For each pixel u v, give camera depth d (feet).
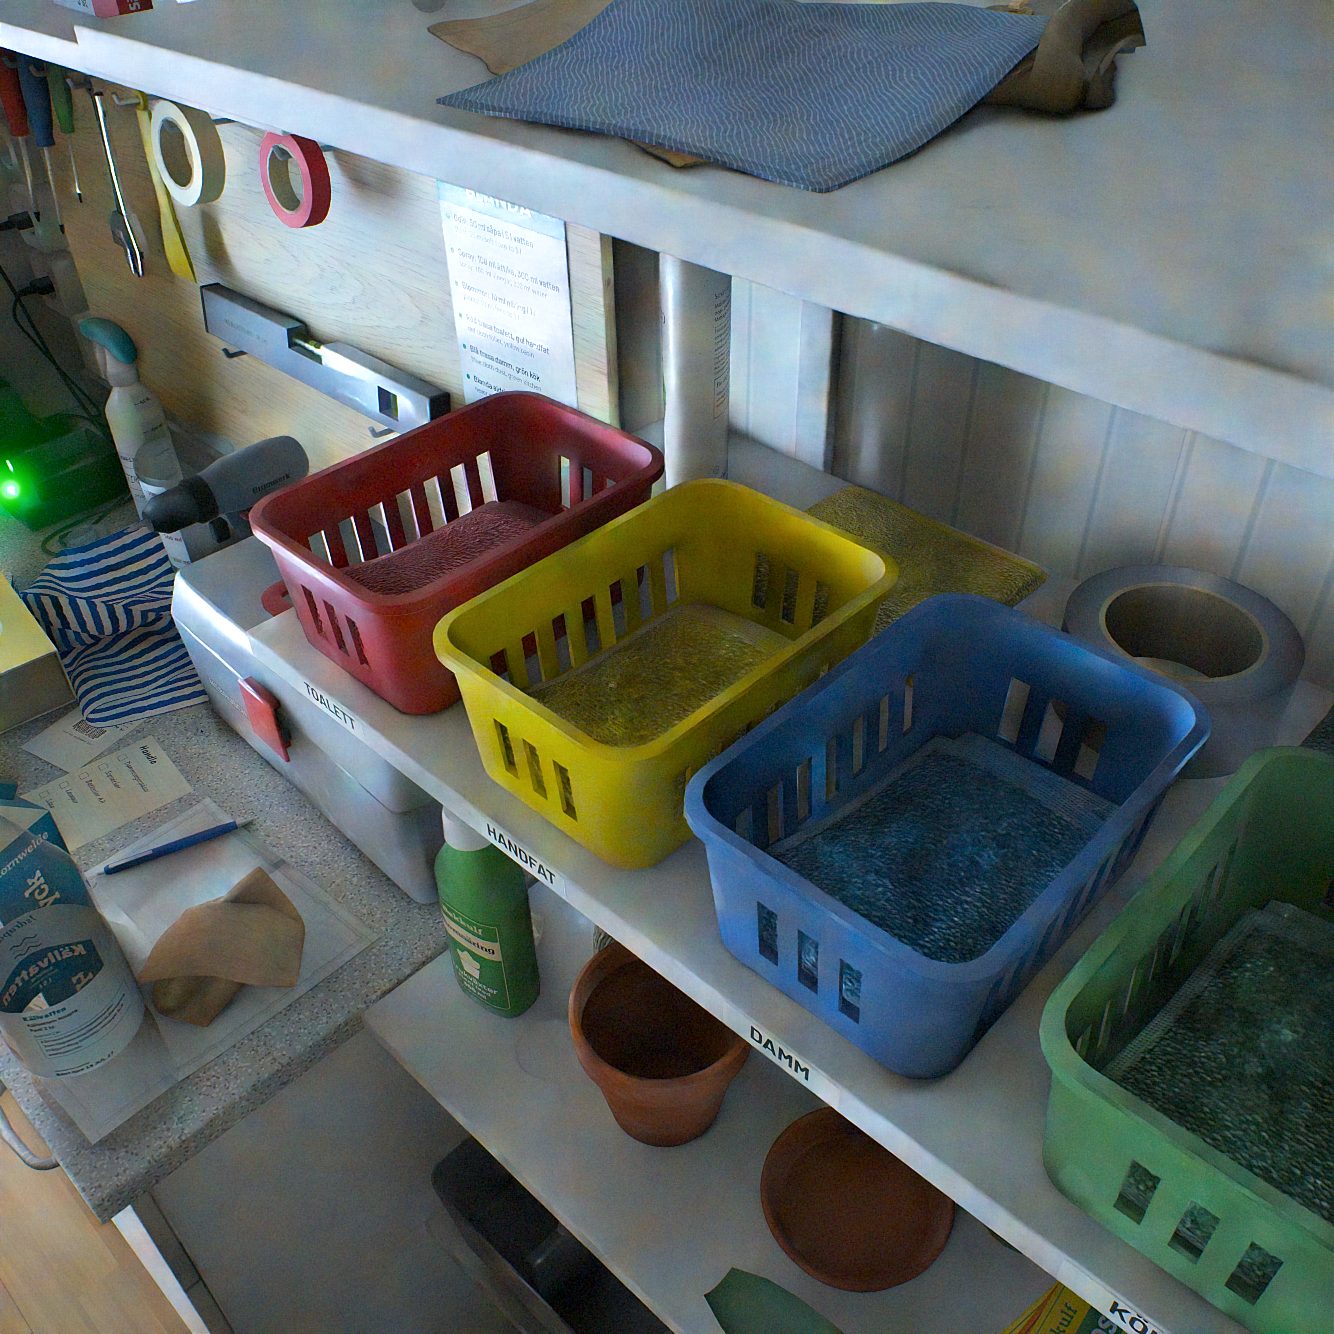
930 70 1.174
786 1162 2.707
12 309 5.404
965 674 1.932
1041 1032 1.286
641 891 1.793
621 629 2.285
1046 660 1.816
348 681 2.182
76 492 5.099
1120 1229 1.354
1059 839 1.711
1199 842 1.471
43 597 4.425
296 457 4.208
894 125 1.109
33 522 5.013
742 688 1.713
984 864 1.670
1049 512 2.415
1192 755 1.594
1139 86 1.264
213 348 4.566
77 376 5.904
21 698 4.067
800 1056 1.574
